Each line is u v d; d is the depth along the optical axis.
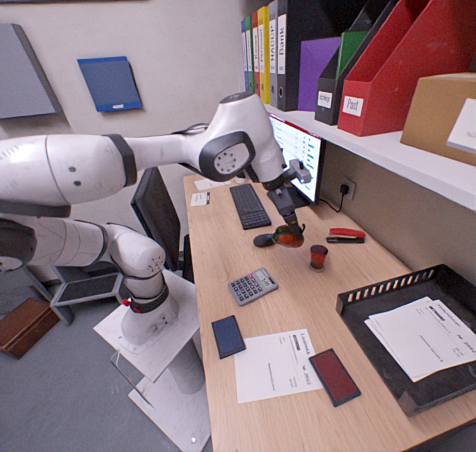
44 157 0.322
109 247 0.650
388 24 0.514
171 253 1.086
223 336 0.652
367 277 0.805
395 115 0.539
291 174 0.549
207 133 0.434
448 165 0.390
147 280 0.705
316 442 0.471
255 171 0.504
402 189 0.789
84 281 1.572
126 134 1.413
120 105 1.294
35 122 1.266
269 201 1.270
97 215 1.639
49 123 1.285
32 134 1.291
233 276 0.846
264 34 0.875
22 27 1.066
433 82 0.407
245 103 0.414
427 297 0.648
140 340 0.772
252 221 1.088
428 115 0.428
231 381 0.570
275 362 0.599
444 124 0.406
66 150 0.333
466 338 0.551
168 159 0.505
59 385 1.257
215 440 0.483
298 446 0.468
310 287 0.785
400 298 0.652
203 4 1.187
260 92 1.047
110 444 1.046
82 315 1.608
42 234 0.468
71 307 1.669
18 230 0.356
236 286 0.792
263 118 0.440
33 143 0.325
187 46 1.262
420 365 0.511
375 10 0.601
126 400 1.181
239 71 1.310
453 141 0.399
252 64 1.077
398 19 0.513
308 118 0.741
